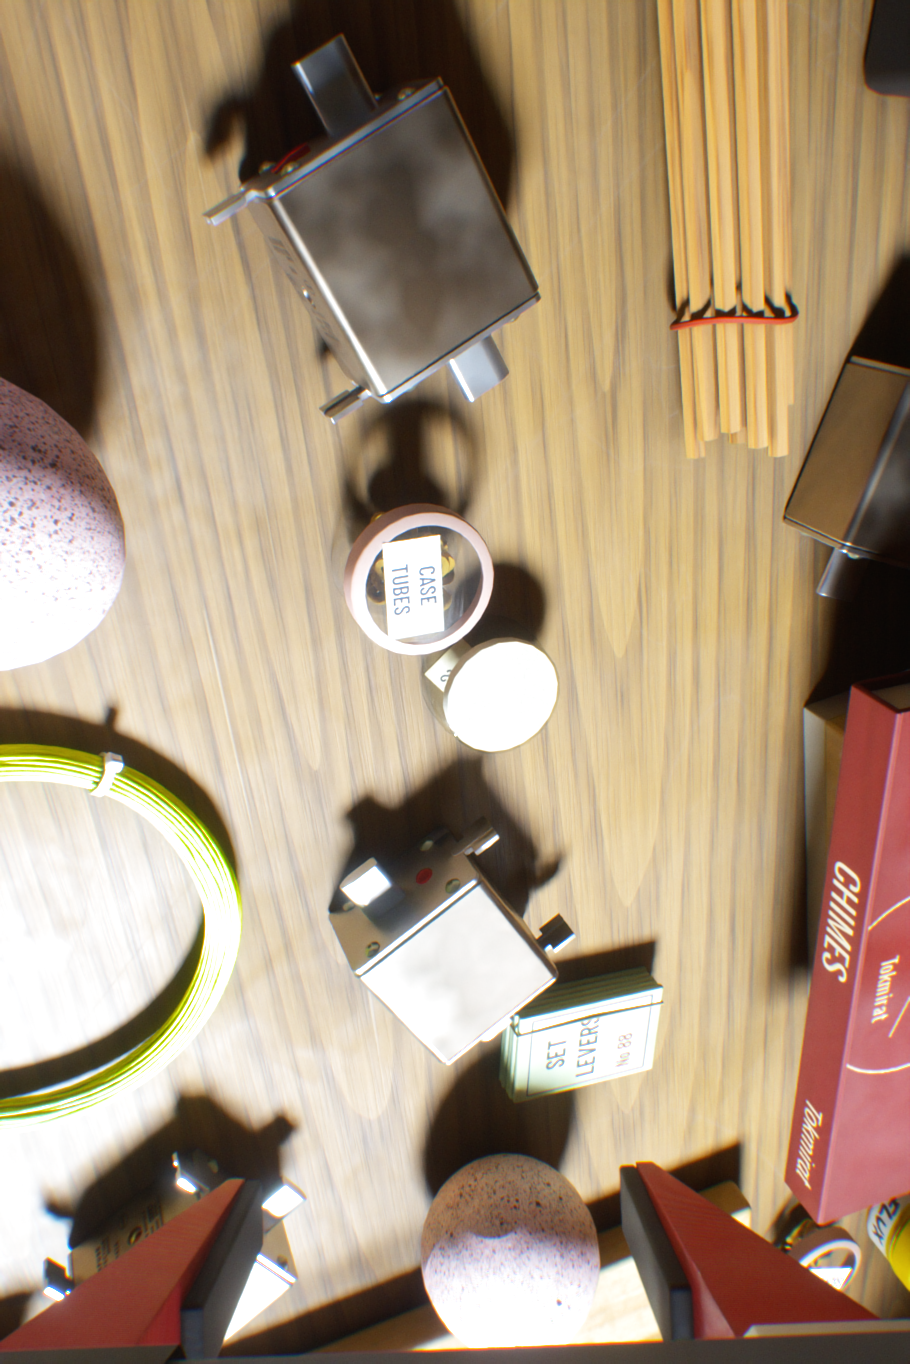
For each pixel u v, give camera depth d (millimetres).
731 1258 102
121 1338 90
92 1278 104
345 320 246
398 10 253
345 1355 66
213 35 243
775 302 283
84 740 294
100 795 291
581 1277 364
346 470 290
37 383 257
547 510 315
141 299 258
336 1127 376
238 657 300
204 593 290
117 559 236
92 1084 325
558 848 363
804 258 312
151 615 287
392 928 322
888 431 310
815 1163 375
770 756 380
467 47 261
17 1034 320
